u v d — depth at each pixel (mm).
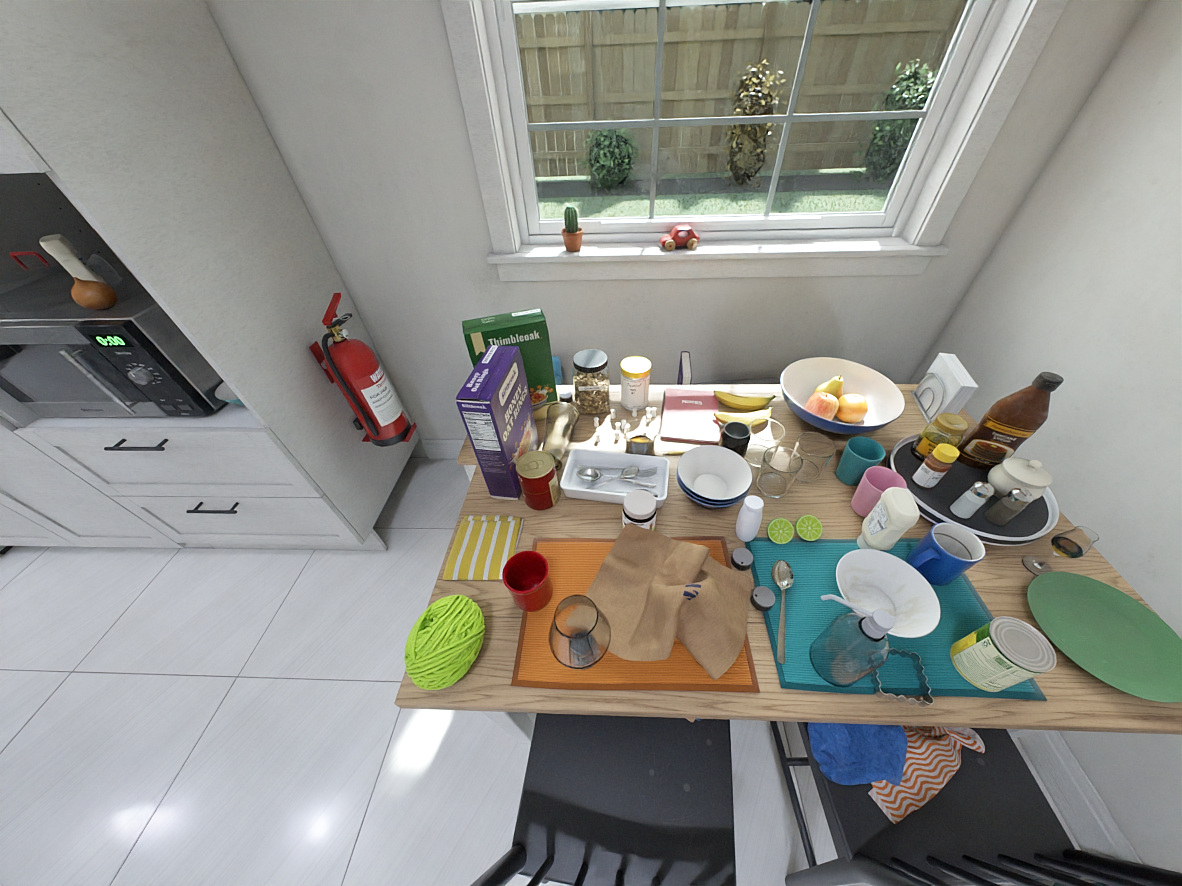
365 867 1033
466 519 875
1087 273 1018
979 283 1325
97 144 755
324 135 1128
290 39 993
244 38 994
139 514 1434
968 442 887
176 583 1615
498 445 789
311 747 1216
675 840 727
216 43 976
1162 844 874
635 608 726
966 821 733
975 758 796
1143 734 906
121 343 975
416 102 1070
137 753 1219
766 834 1053
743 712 613
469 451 1459
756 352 1571
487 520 868
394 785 1147
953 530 728
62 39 708
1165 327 872
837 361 1111
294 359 1212
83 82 735
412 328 1548
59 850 1073
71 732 1263
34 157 675
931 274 1339
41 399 1128
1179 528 849
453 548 821
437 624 610
